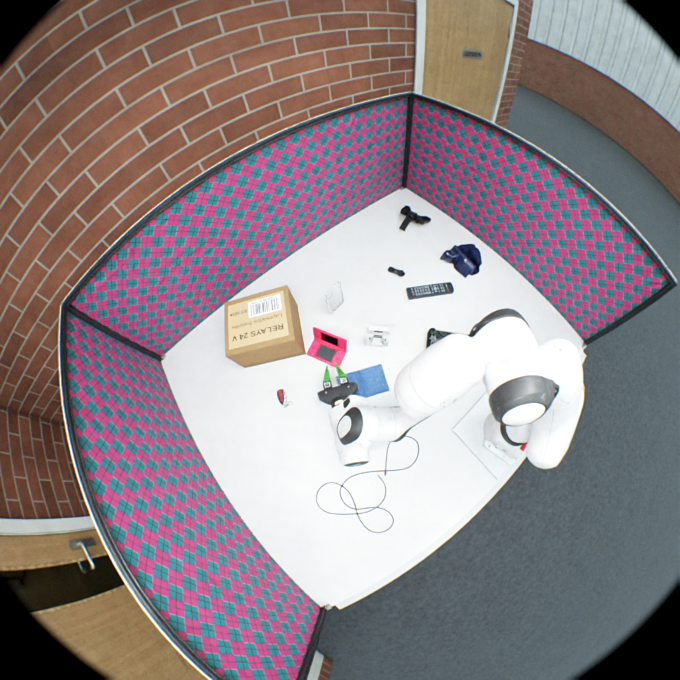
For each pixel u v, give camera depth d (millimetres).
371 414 592
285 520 706
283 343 822
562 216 657
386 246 1141
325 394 775
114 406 539
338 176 984
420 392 398
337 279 1088
